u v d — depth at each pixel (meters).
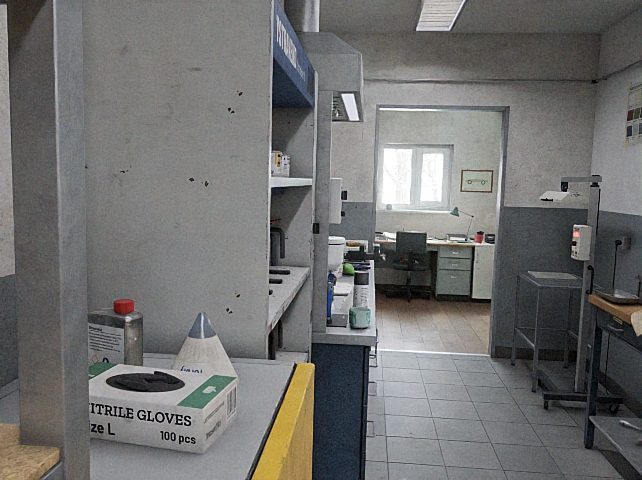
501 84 4.486
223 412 0.766
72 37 0.383
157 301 1.126
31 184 0.375
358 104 2.358
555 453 3.050
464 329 5.604
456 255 6.808
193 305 1.120
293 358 1.898
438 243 6.794
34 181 0.375
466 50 4.484
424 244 6.731
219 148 1.083
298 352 1.966
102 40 1.082
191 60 1.070
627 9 3.773
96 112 1.097
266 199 1.085
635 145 3.747
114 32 1.078
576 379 3.650
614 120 4.087
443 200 7.508
